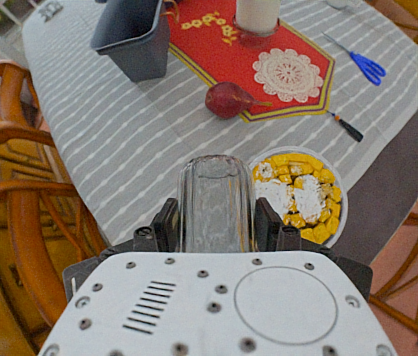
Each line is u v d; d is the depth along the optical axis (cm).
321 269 5.9
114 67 40.4
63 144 37.1
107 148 36.9
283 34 37.6
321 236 26.3
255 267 6.2
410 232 94.2
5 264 42.3
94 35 25.7
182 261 6.7
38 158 94.9
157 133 36.2
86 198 35.4
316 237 26.2
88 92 40.0
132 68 33.3
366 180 31.2
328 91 34.3
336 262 8.0
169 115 36.6
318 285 5.1
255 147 34.0
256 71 36.4
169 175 34.7
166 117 36.6
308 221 26.3
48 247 65.6
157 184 34.6
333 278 5.4
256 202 13.8
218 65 37.4
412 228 94.4
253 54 37.2
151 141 36.1
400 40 35.0
